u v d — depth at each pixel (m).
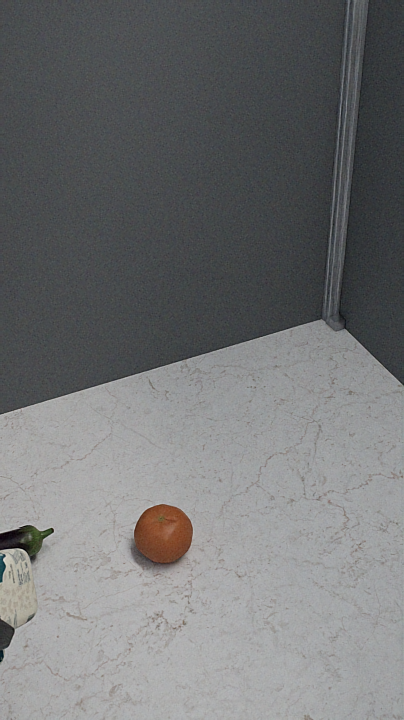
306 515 0.777
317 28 0.794
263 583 0.710
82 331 0.909
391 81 0.783
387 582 0.705
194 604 0.695
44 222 0.798
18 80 0.697
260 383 0.961
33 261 0.822
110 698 0.623
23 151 0.741
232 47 0.767
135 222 0.847
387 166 0.837
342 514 0.776
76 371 0.943
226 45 0.763
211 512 0.786
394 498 0.791
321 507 0.785
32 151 0.745
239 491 0.809
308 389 0.947
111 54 0.719
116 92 0.744
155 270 0.899
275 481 0.819
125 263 0.875
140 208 0.838
